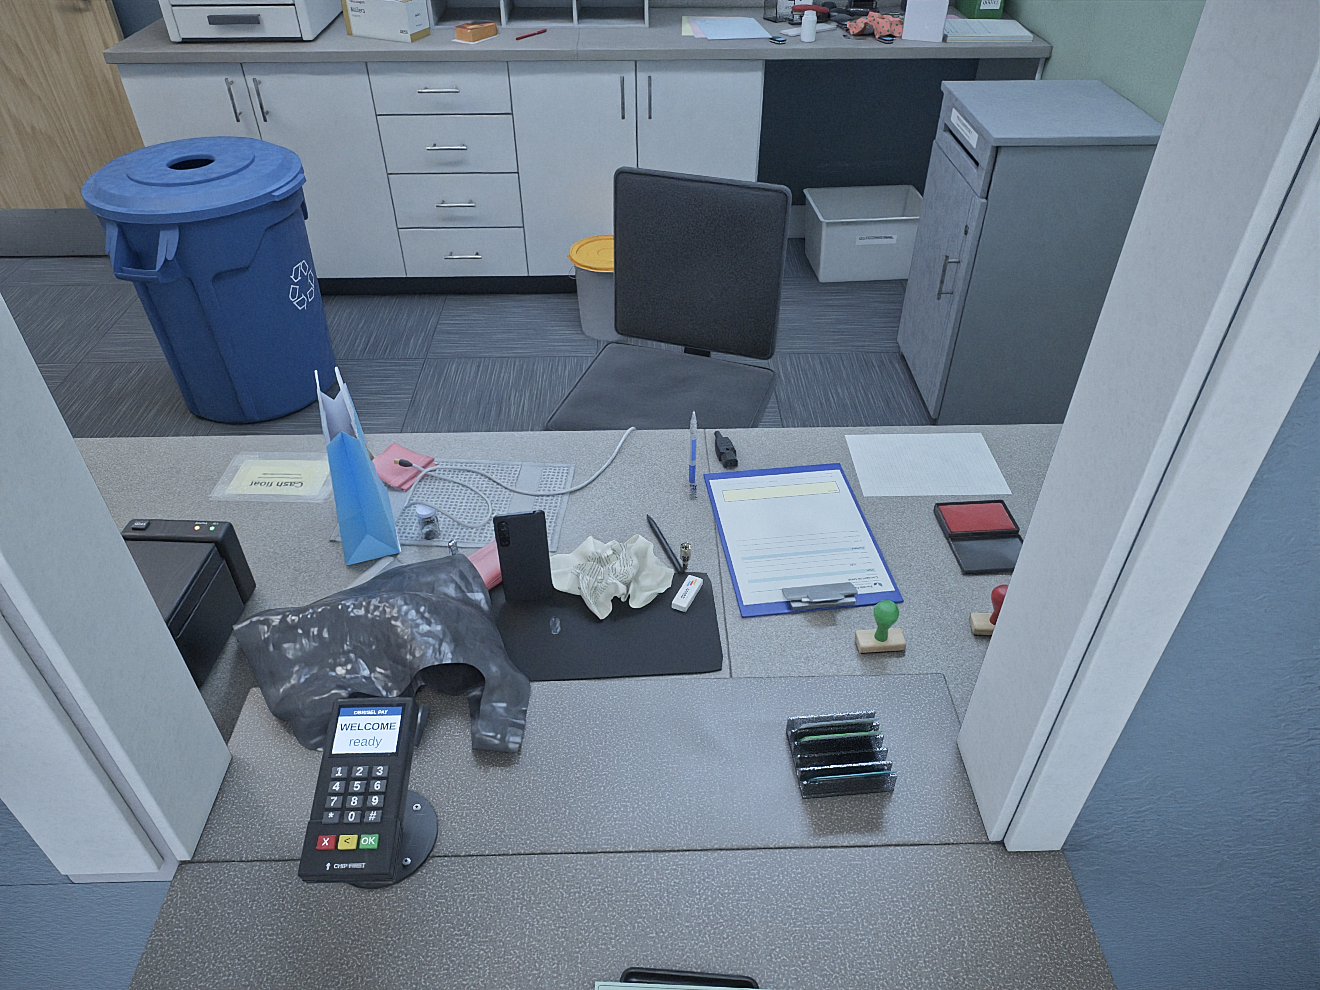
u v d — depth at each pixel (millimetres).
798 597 1256
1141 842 941
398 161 3191
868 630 1211
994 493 1460
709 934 858
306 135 3127
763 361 3197
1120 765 853
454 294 3587
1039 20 3081
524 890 891
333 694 1015
